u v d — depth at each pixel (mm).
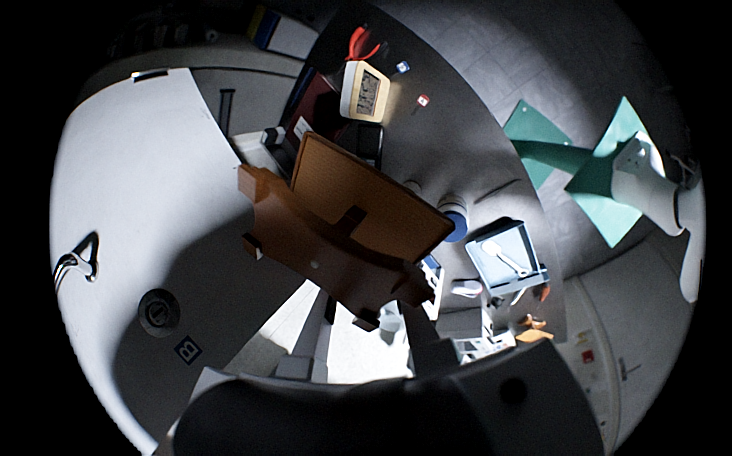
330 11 720
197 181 101
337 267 69
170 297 59
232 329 82
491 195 299
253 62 687
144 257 52
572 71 377
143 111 56
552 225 910
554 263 293
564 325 343
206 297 78
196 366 51
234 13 718
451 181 331
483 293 441
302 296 361
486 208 324
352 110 224
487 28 500
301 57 962
